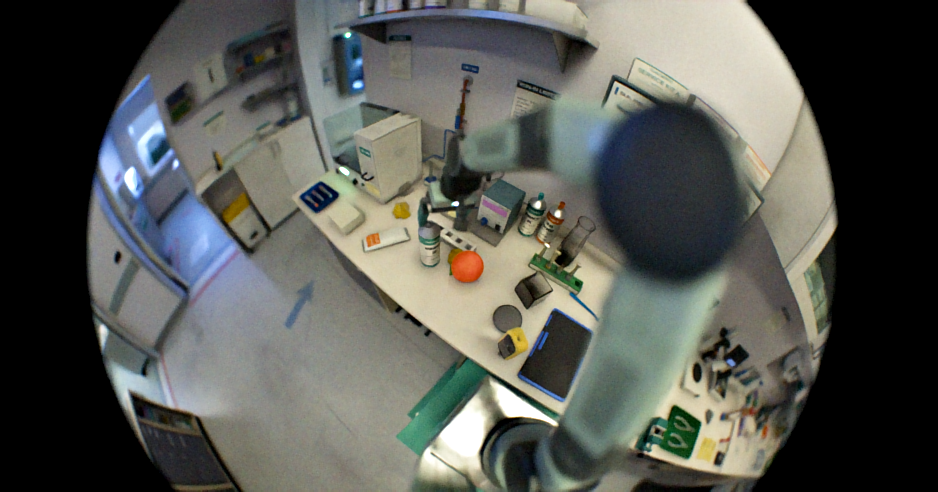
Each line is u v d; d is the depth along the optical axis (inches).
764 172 6.73
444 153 38.87
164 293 33.26
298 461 31.37
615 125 3.81
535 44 18.90
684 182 2.62
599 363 5.06
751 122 6.89
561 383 21.97
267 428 34.20
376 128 28.12
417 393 49.25
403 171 35.10
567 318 26.86
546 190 32.60
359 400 45.96
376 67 33.79
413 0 16.73
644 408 3.55
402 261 30.23
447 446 12.81
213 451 18.85
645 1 7.46
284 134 55.51
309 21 34.57
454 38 23.23
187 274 52.84
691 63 9.12
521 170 9.19
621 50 13.74
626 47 13.13
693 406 17.96
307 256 68.23
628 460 33.75
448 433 13.45
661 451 14.83
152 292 26.75
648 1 7.22
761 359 13.18
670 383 3.18
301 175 70.81
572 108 5.27
